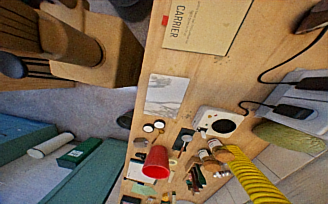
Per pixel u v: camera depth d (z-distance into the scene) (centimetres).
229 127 22.8
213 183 40.3
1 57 59.2
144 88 26.7
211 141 29.2
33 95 146.7
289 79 20.2
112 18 26.0
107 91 127.6
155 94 25.4
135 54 41.8
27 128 144.7
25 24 14.7
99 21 26.8
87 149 141.6
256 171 22.3
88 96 134.7
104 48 29.4
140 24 92.7
